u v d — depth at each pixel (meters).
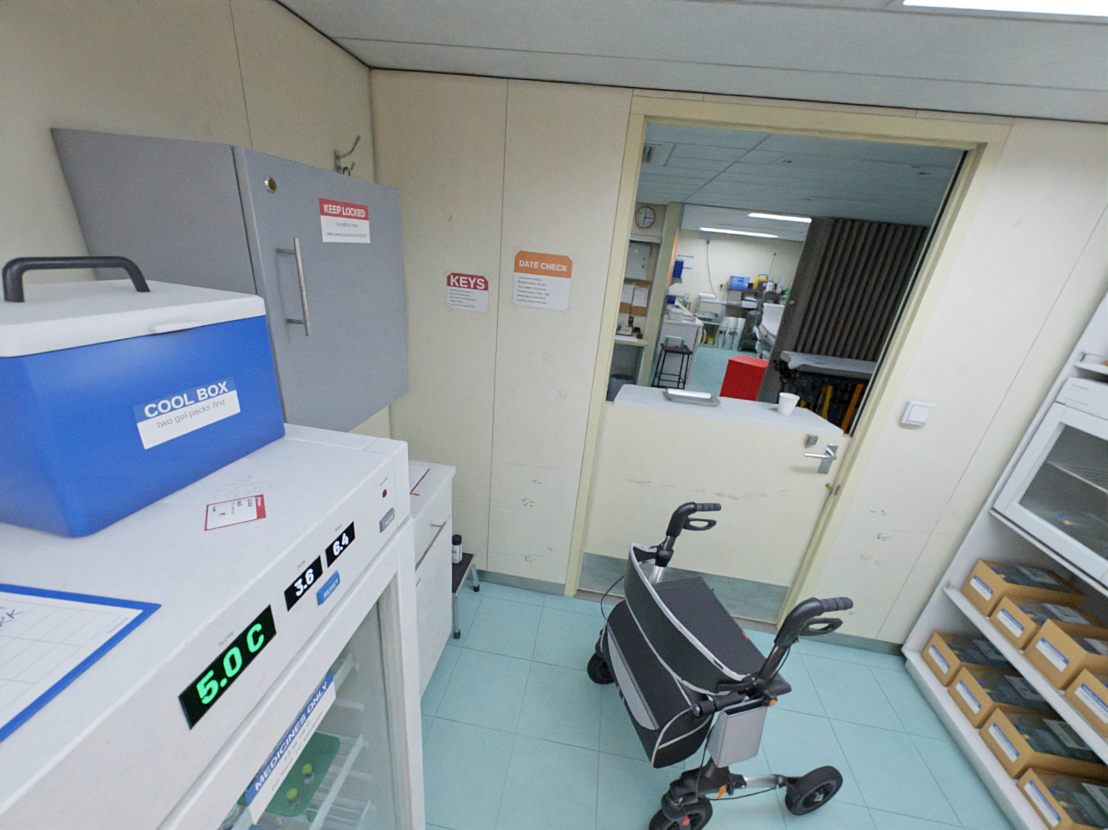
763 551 1.948
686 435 1.788
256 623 0.376
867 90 1.165
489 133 1.424
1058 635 1.375
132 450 0.416
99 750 0.260
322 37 1.182
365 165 1.454
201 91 0.879
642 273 4.622
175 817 0.320
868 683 1.848
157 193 0.675
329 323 0.886
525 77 1.339
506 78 1.381
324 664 0.486
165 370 0.433
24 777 0.230
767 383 4.634
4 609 0.316
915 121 1.265
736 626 1.381
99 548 0.383
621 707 1.644
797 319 4.316
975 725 1.594
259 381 0.547
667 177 2.823
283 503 0.468
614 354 4.986
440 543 1.456
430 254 1.597
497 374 1.739
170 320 0.430
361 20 1.076
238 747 0.370
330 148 1.275
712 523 1.504
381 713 0.815
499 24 1.020
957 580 1.743
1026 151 1.259
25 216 0.648
